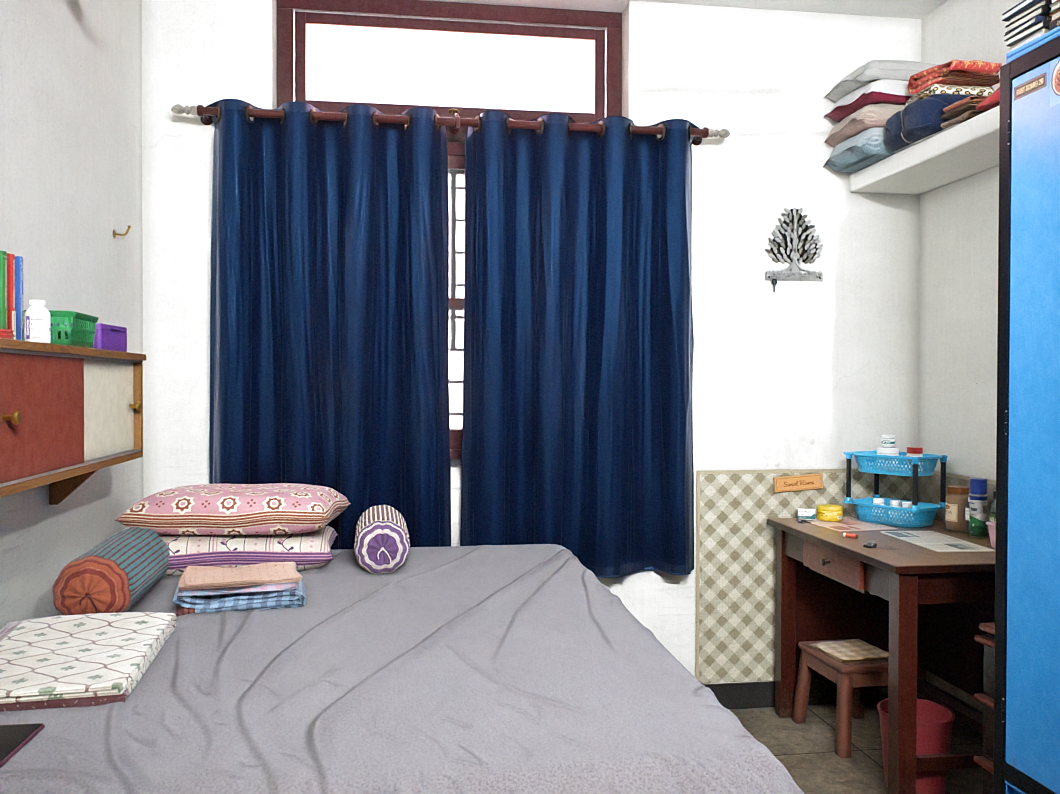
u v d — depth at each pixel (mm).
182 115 3197
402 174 3240
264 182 3191
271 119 3192
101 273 2749
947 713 2830
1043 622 1946
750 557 3515
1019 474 2021
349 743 1415
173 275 3200
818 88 3535
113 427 2286
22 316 1859
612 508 3282
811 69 3529
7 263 1806
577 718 1523
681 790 1313
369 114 3153
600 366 3291
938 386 3477
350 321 3141
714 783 1325
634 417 3391
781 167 3517
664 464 3369
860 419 3579
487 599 2322
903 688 2608
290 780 1282
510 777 1311
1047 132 1934
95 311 2696
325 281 3217
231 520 2612
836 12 3527
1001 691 2080
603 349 3283
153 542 2419
